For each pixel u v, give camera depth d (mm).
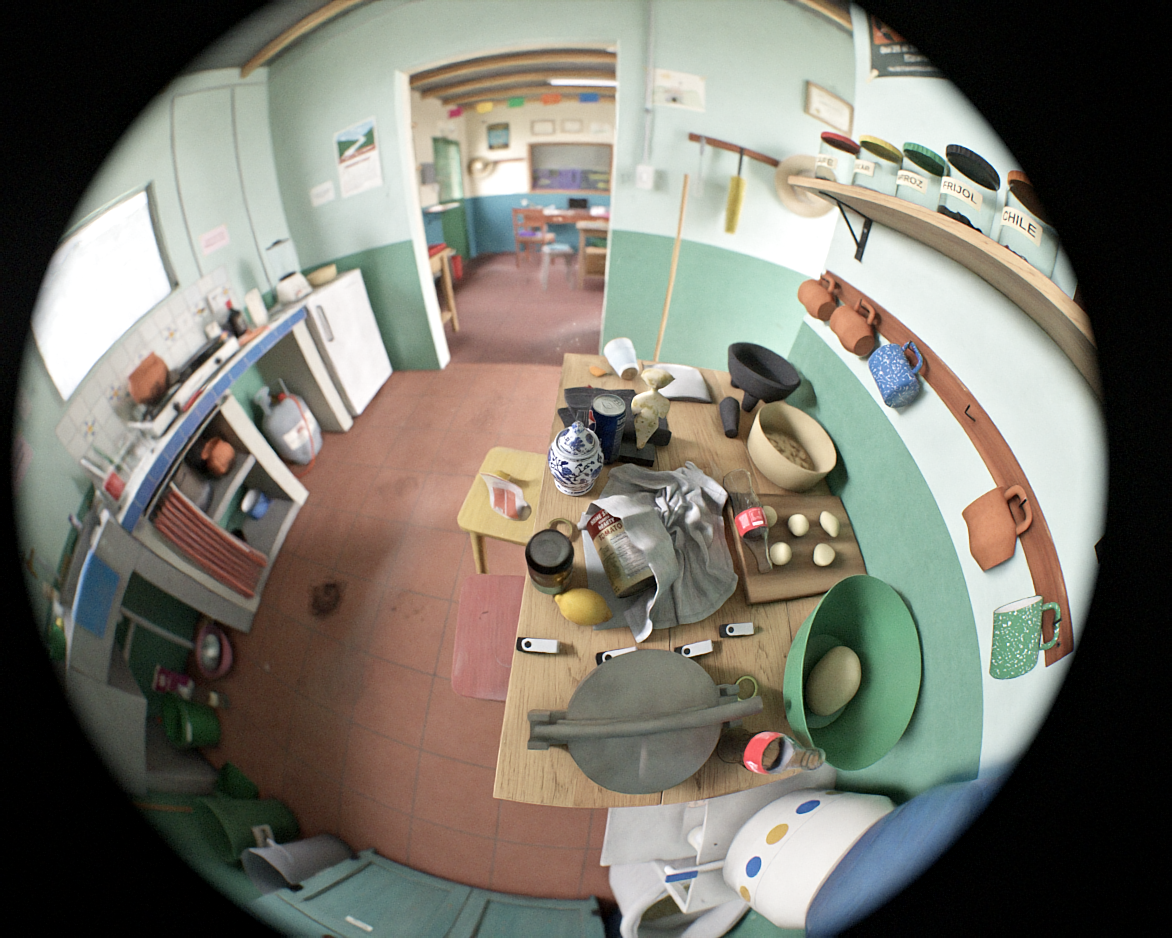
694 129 779
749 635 355
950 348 192
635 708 277
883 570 337
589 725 249
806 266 1170
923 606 223
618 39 431
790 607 373
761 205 998
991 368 115
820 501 480
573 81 1530
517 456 955
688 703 275
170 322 574
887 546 340
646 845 313
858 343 376
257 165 626
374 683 839
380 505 1350
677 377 708
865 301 346
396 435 1652
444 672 904
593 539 417
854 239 331
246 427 922
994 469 122
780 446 569
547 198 3703
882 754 117
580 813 577
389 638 963
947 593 181
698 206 1100
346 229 1244
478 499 853
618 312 1649
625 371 699
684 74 539
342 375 1488
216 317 874
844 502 479
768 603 383
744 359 691
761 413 575
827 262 464
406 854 380
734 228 1087
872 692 224
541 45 515
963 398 176
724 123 708
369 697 799
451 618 1038
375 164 950
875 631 277
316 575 1091
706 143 816
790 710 225
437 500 1377
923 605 224
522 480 896
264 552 1074
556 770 254
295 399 1244
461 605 661
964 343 160
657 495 492
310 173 888
